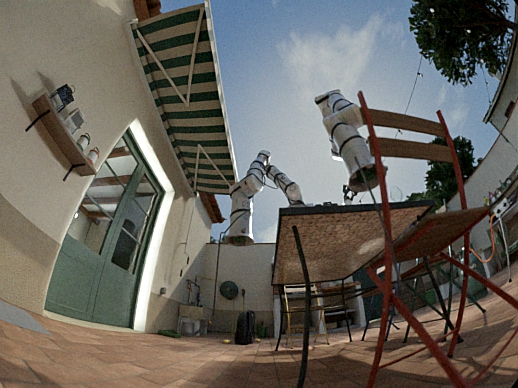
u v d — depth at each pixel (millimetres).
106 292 1454
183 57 1664
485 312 384
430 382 194
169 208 2776
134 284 1960
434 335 588
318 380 541
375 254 1260
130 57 1548
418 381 237
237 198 1147
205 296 3719
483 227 1965
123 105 1612
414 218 829
